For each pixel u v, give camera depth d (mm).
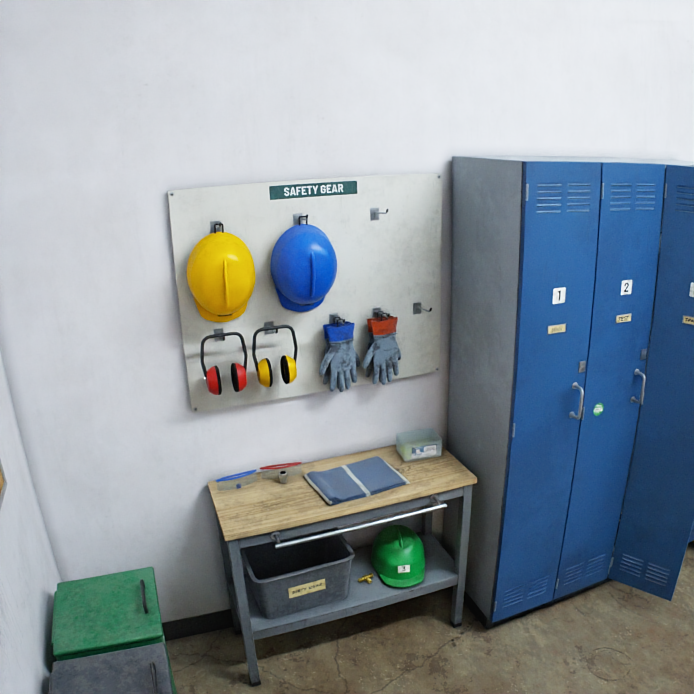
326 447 2319
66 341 1869
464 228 2105
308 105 1901
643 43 2248
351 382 2244
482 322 2089
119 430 2020
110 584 1815
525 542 2208
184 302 1944
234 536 1885
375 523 1990
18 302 1778
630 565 2397
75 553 2099
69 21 1573
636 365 2127
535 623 2379
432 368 2345
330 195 1999
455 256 2196
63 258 1789
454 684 2111
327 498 2031
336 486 2123
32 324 1814
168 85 1736
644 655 2139
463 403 2301
